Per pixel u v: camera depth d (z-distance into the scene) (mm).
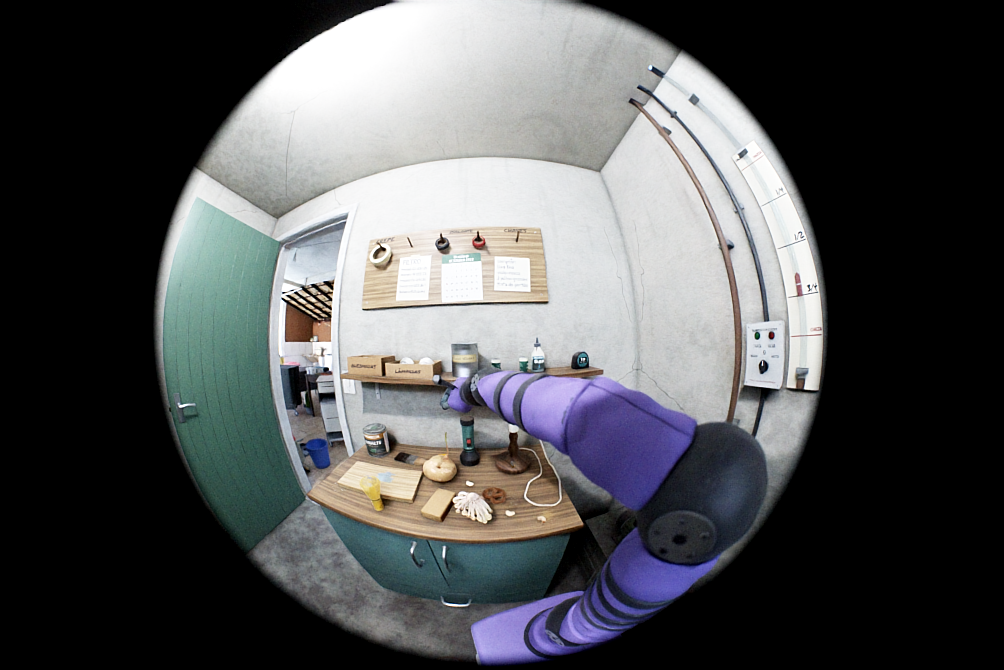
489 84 368
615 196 787
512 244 784
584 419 115
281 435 717
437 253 775
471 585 266
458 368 643
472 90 397
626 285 805
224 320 371
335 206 800
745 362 218
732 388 234
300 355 4388
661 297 612
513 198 817
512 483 497
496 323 779
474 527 313
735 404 211
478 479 524
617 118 426
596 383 134
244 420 418
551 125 579
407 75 263
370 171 781
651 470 62
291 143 316
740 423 190
